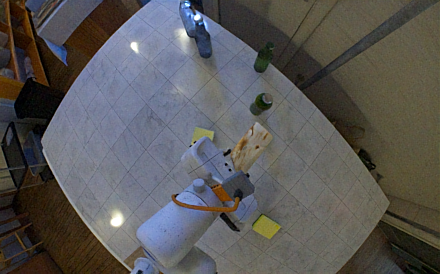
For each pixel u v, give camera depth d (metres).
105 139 0.524
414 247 0.745
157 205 0.501
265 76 0.545
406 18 0.153
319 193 0.503
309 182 0.508
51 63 1.474
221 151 0.334
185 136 0.525
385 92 0.557
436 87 0.306
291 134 0.525
